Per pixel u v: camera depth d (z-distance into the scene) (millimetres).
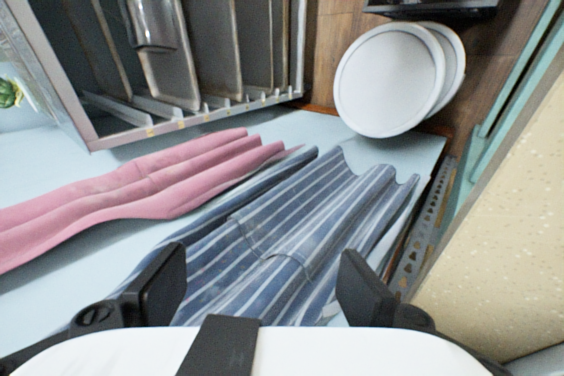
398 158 616
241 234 312
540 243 101
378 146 690
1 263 283
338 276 119
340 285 116
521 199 98
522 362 125
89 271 310
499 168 99
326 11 898
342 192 455
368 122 548
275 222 354
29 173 551
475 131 691
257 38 840
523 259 108
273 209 355
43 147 694
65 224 332
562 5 550
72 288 288
